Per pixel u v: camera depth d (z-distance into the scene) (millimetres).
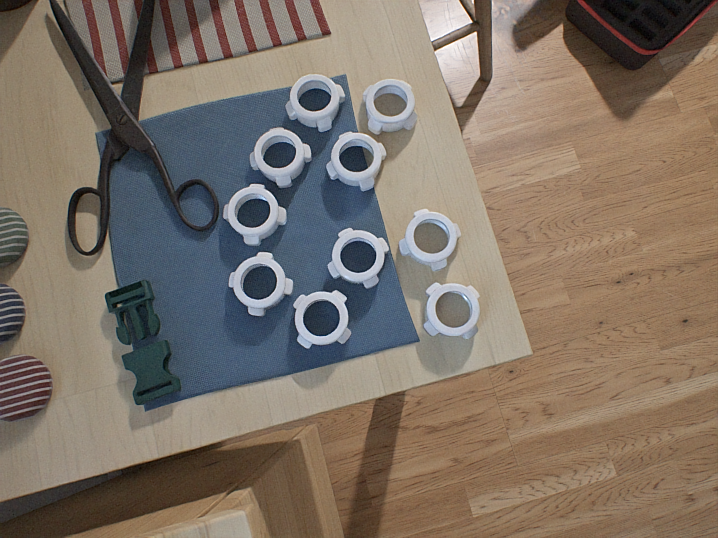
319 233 462
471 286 444
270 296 434
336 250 440
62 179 474
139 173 474
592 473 1127
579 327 1184
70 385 441
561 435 1142
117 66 492
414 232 463
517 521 1111
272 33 497
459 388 1161
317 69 492
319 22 499
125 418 436
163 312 451
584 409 1151
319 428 1148
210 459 867
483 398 1157
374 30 499
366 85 489
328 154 475
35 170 476
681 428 1143
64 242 463
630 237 1220
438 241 461
